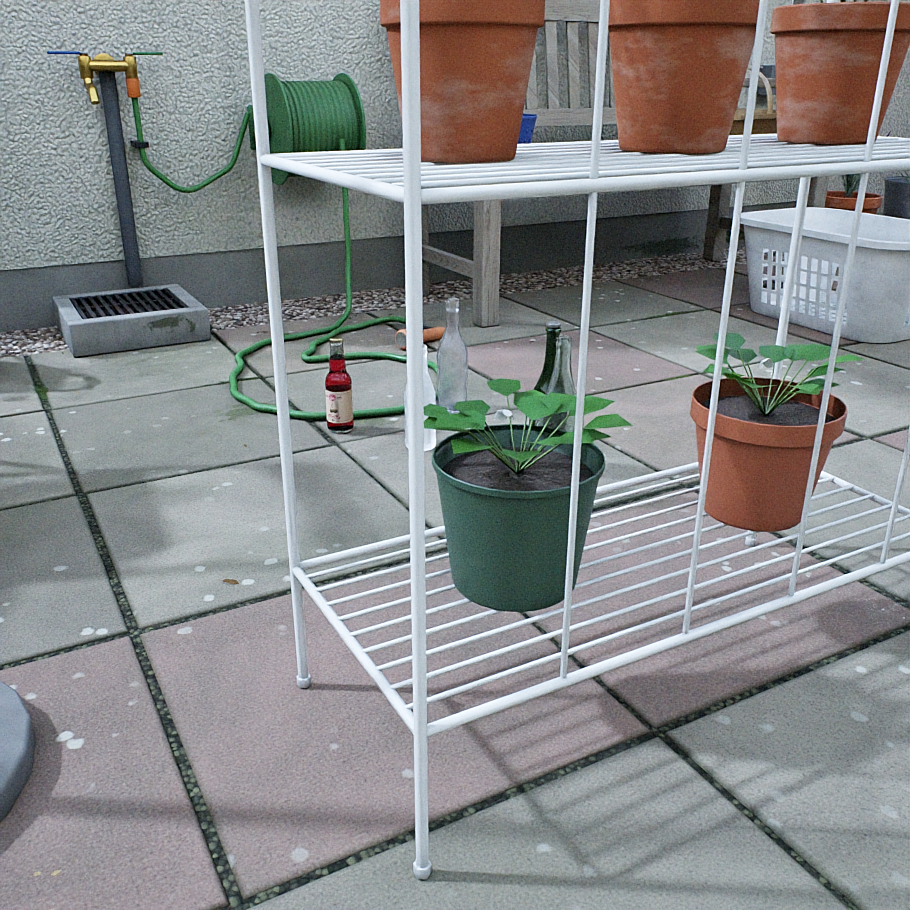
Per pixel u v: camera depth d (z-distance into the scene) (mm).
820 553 1316
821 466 1010
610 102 2952
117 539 1350
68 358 2203
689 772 903
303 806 861
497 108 697
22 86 2266
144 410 1864
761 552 1316
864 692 1018
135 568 1271
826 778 894
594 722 973
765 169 689
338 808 859
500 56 677
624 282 3009
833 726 965
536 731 960
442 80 681
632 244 3376
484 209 2341
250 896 770
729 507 1034
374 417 1831
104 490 1518
